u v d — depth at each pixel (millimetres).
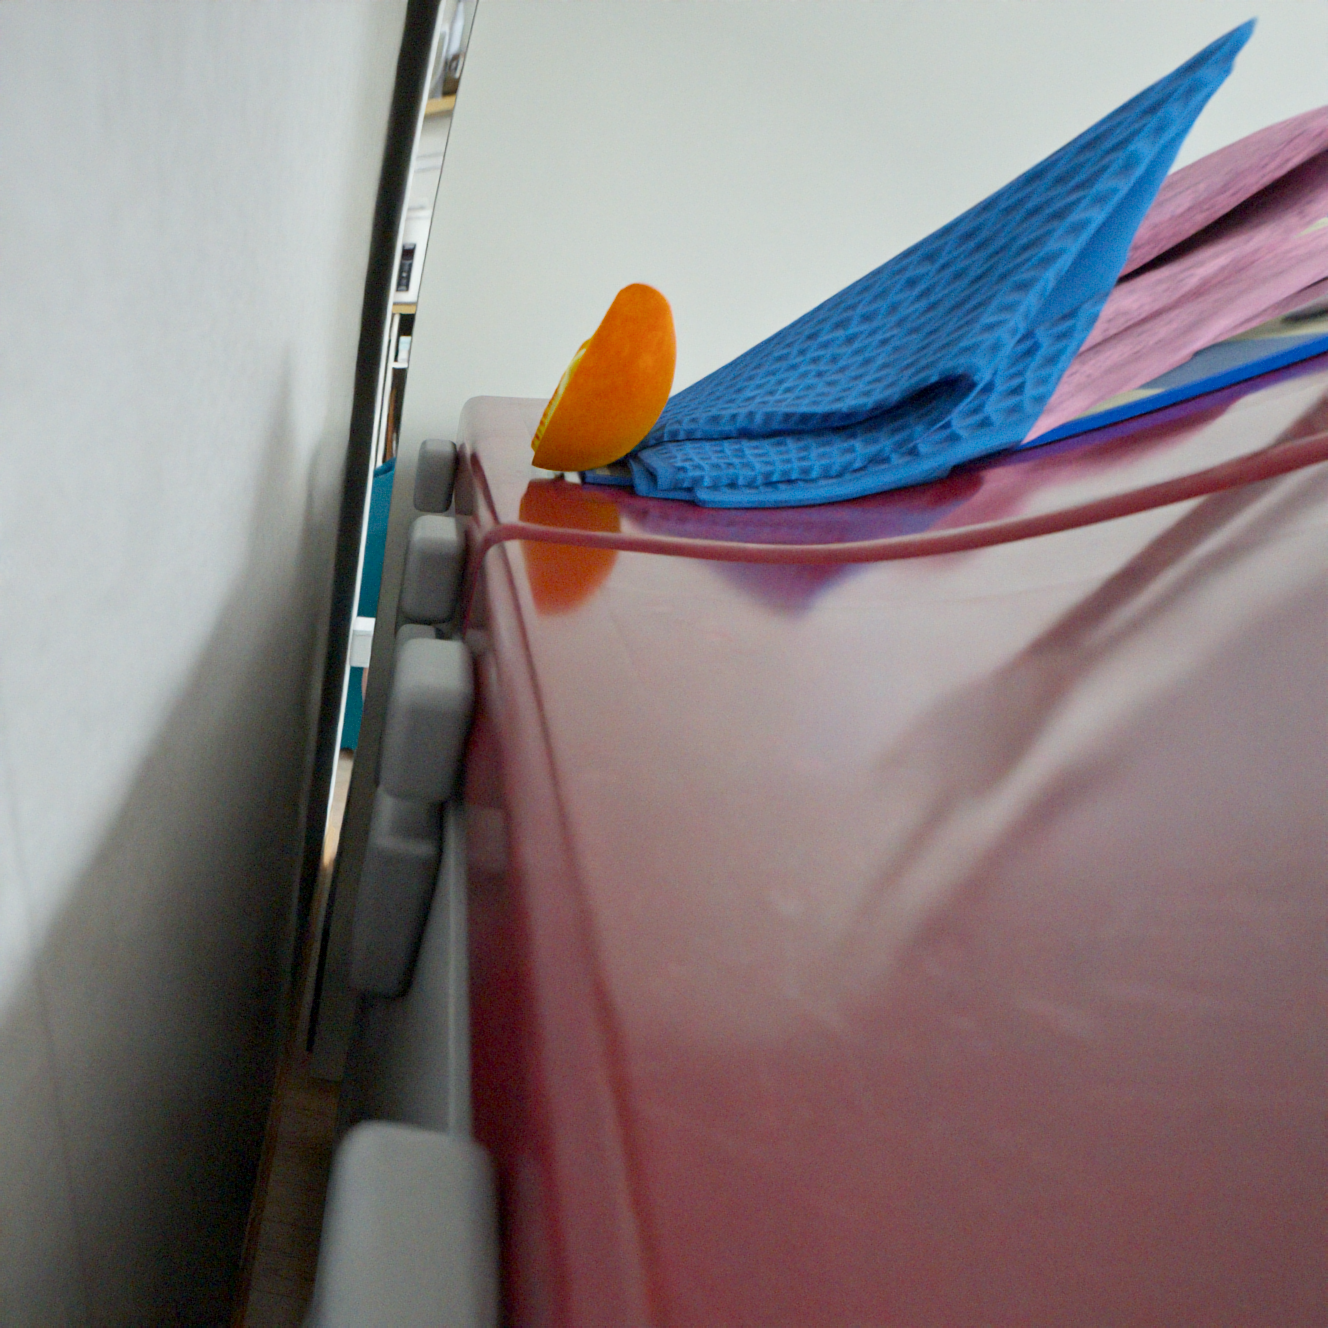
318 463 617
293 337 416
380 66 607
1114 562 312
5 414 137
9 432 139
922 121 688
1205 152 704
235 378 301
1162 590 289
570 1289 120
